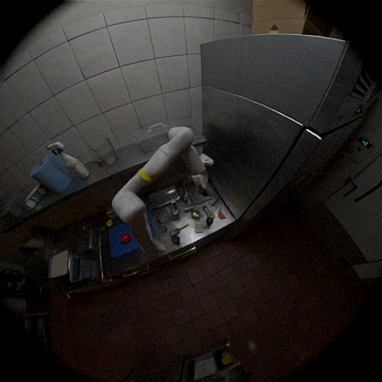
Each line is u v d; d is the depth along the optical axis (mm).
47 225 949
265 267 1359
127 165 663
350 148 716
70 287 702
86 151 695
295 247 1429
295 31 205
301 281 1134
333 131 260
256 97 381
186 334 991
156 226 1024
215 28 428
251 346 800
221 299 1213
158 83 593
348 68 99
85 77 409
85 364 623
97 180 617
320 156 394
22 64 201
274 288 1177
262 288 1209
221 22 403
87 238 959
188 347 889
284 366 532
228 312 1105
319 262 1205
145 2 256
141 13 291
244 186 707
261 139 454
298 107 260
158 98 661
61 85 373
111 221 1079
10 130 335
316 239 1364
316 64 155
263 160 490
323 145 283
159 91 631
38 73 273
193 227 989
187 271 1467
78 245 898
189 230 977
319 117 217
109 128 667
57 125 491
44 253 808
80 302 1185
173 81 614
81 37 271
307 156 296
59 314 1011
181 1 286
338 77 128
